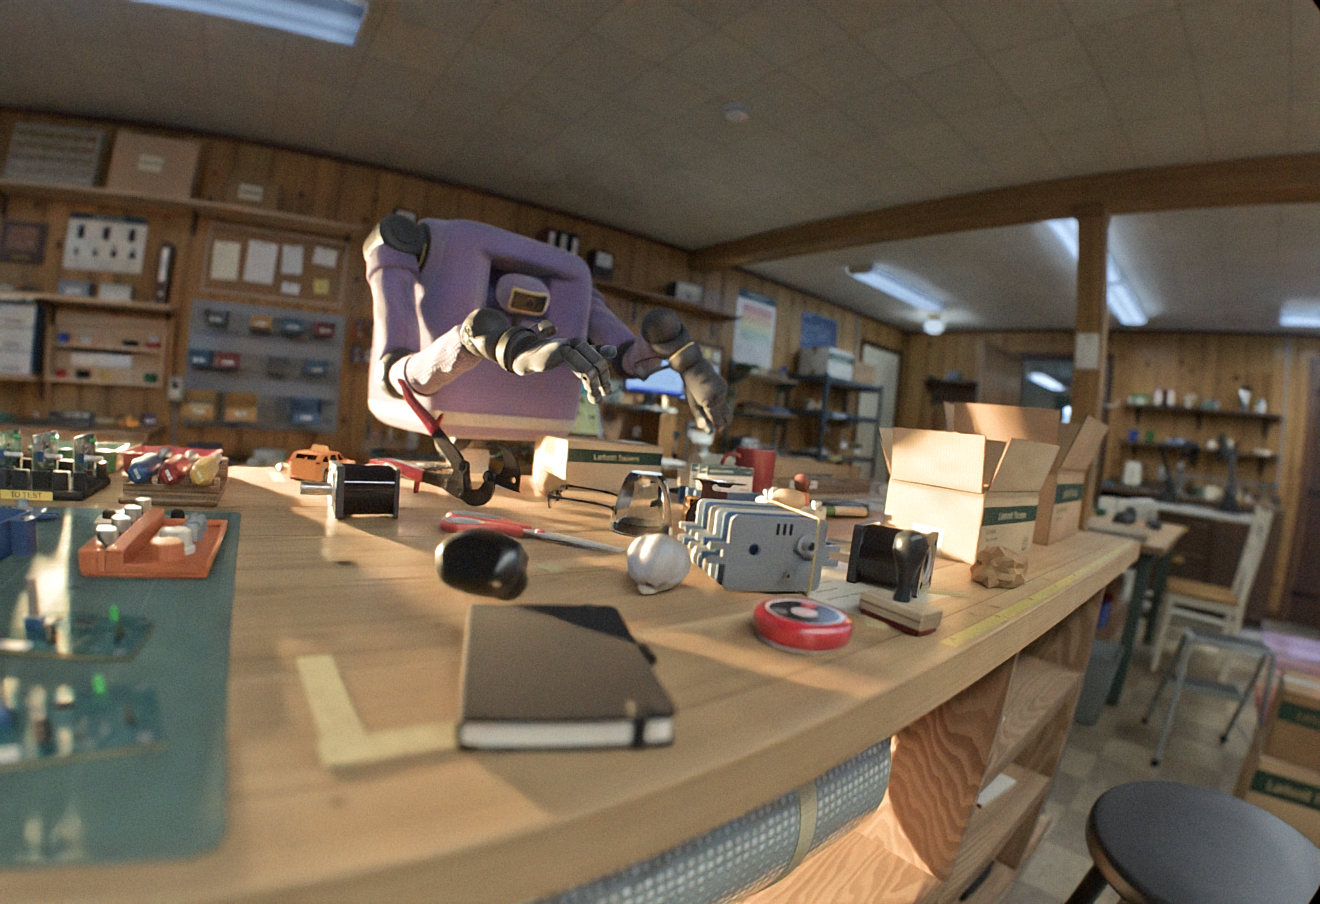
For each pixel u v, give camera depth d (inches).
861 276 157.15
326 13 57.33
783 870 18.83
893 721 12.31
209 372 99.24
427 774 7.61
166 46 62.59
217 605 12.01
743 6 57.71
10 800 4.47
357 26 60.48
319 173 106.87
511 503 31.81
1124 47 46.55
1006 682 24.03
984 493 25.22
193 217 94.02
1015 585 21.12
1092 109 60.19
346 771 7.30
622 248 151.60
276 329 106.12
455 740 8.59
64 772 5.34
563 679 10.04
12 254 74.14
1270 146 50.79
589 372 28.16
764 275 182.18
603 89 80.65
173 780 5.99
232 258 99.24
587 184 120.89
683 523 21.42
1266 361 124.86
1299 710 38.78
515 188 126.05
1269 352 123.95
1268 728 43.82
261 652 10.38
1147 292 123.93
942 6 50.44
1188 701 76.38
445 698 9.96
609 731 8.91
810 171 101.09
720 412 39.64
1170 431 151.61
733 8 58.34
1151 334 156.78
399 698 9.69
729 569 18.43
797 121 83.37
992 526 25.98
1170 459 151.40
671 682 11.71
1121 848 16.90
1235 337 133.03
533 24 64.82
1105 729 70.45
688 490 37.45
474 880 6.38
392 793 7.03
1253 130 49.60
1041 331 189.82
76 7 49.00
